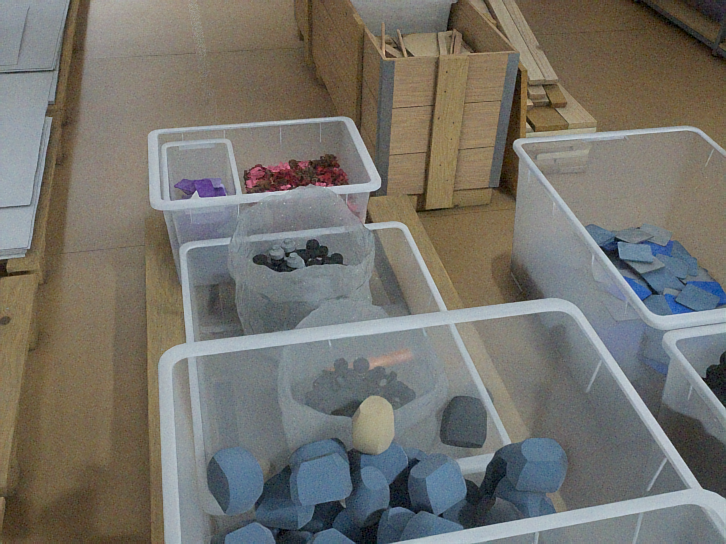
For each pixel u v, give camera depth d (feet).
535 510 3.644
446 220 8.631
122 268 7.763
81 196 8.763
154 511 5.022
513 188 9.023
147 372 6.002
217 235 6.733
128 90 10.929
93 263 7.810
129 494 5.679
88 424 6.181
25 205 7.650
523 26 10.063
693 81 11.828
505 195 9.083
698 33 12.926
